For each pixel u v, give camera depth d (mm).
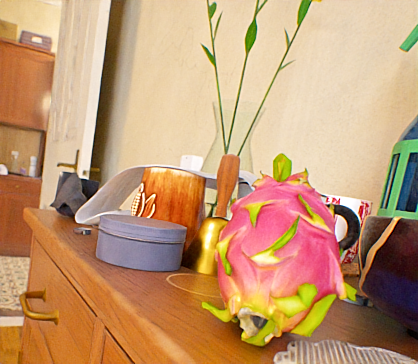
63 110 1899
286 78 808
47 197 2116
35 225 573
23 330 723
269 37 866
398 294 231
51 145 2121
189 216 421
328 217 229
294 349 202
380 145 611
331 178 690
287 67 808
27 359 659
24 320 720
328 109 706
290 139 786
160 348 194
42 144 4397
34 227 580
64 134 1847
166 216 416
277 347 206
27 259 4194
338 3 703
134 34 1633
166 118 1302
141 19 1574
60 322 468
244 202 245
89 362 352
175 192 414
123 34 1760
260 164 862
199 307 256
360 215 533
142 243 333
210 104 1064
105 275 302
